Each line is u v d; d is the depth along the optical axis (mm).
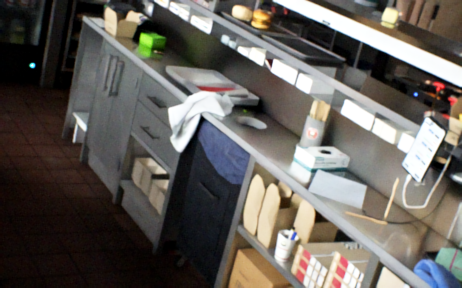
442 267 2326
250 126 3718
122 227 4117
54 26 5941
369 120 3084
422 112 3079
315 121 3206
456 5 5839
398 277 2575
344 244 3013
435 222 2759
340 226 2673
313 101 3387
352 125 3160
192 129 3569
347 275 2665
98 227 4046
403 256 2464
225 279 3345
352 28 3187
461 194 2661
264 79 3721
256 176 3122
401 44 2941
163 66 4087
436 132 2616
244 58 3880
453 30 5940
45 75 6075
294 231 3053
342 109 3295
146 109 4038
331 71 3422
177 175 3749
